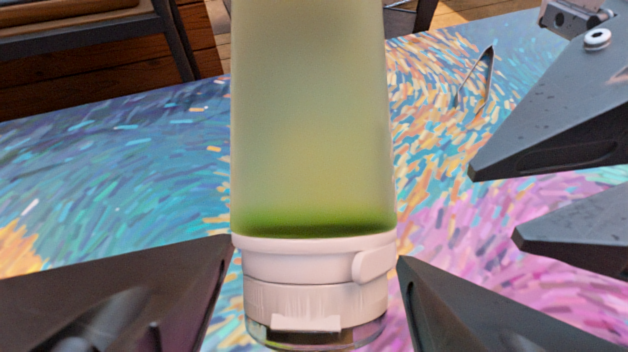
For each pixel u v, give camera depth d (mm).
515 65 515
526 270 317
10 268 312
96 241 330
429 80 490
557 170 96
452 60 521
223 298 298
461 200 364
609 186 378
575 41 100
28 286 50
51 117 434
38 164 387
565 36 143
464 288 75
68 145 405
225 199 361
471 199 365
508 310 66
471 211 356
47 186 368
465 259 323
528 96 98
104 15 498
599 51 94
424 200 363
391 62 516
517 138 91
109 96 1036
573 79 93
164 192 365
